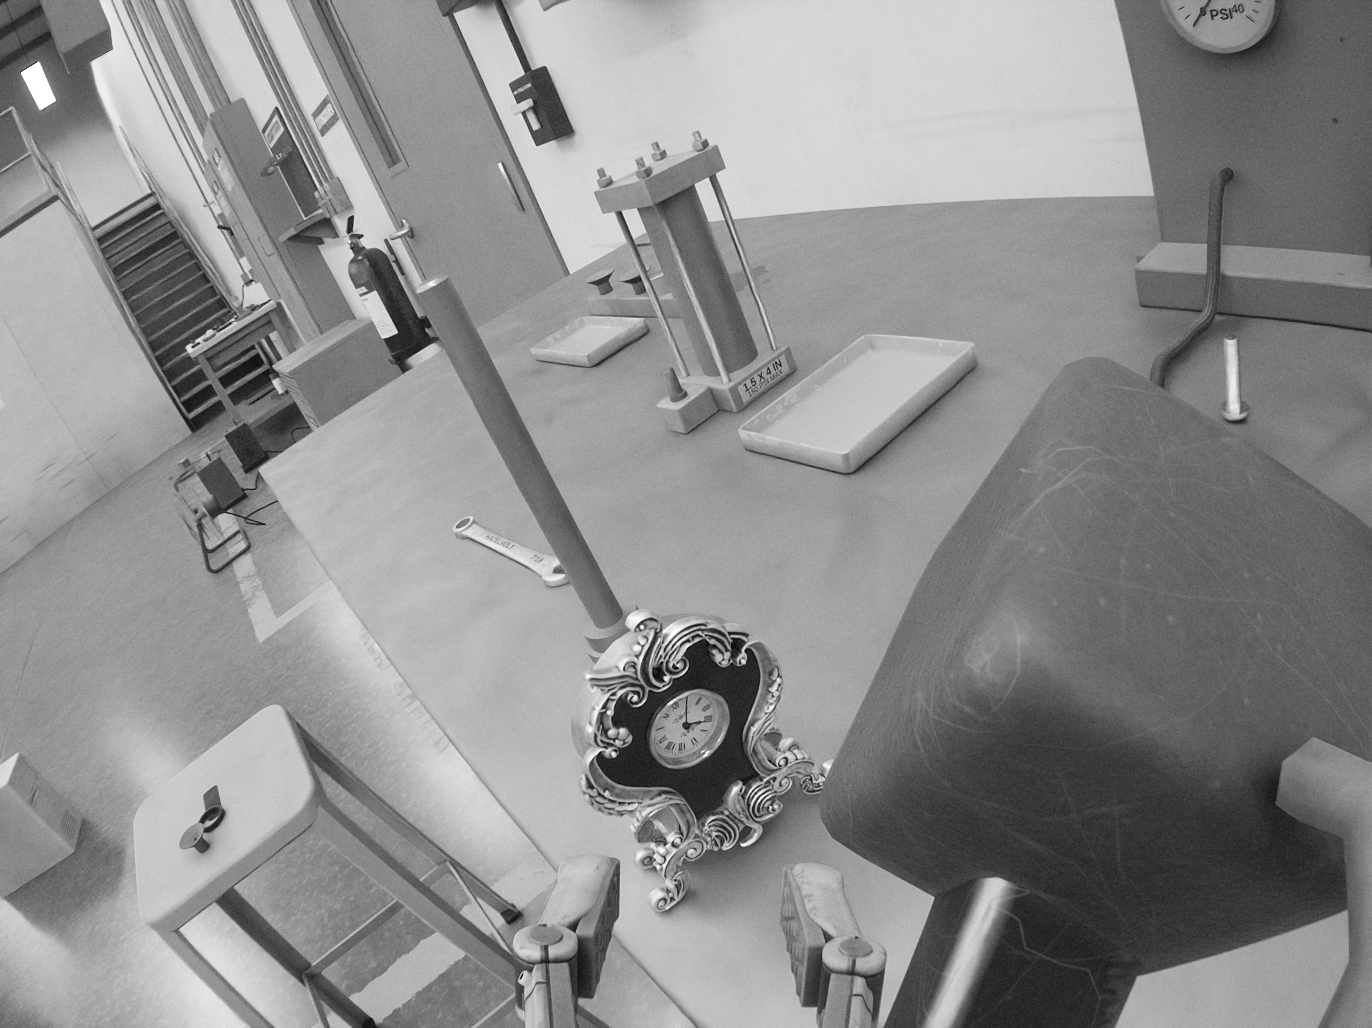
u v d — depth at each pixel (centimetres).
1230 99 40.5
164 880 77.2
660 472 56.2
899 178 91.0
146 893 76.1
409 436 87.2
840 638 35.8
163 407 734.1
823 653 35.4
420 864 157.0
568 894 15.5
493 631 47.2
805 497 46.6
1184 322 46.3
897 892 24.5
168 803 90.1
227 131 304.7
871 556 39.8
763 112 100.9
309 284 343.2
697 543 46.9
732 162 111.5
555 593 48.2
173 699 265.4
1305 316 40.5
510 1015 120.0
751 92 100.1
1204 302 44.0
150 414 727.5
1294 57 35.5
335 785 189.5
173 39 361.7
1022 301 57.5
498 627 47.4
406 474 76.9
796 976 14.7
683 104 111.4
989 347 53.4
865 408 52.1
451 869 124.0
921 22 75.3
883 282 71.4
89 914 176.0
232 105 302.8
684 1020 110.0
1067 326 51.7
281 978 140.6
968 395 49.1
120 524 558.7
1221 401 38.4
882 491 44.1
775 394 59.7
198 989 143.4
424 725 197.7
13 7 865.8
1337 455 31.4
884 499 43.4
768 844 28.1
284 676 247.3
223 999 77.4
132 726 260.4
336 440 99.4
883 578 38.1
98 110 1197.7
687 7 98.3
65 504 690.1
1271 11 33.5
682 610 42.1
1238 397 36.0
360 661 236.7
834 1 81.5
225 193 380.3
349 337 307.4
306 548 336.4
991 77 73.4
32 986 155.9
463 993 126.5
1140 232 60.5
